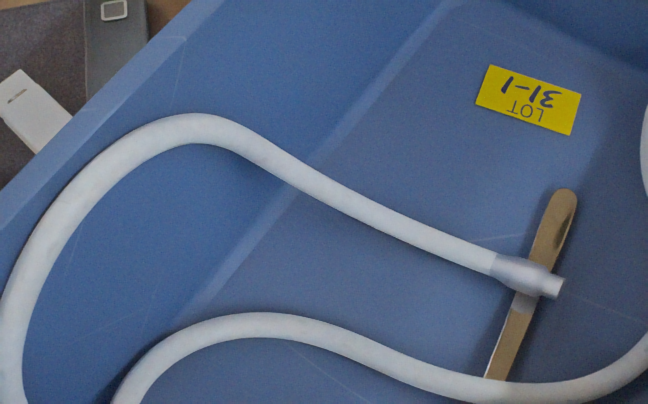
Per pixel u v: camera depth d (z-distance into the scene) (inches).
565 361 14.70
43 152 10.54
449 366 14.68
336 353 14.82
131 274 13.10
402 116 17.30
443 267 15.63
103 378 13.82
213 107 12.88
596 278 15.49
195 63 11.93
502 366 14.34
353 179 16.57
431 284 15.46
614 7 16.99
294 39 14.00
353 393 14.46
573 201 16.05
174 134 11.54
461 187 16.47
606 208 16.23
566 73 17.87
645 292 15.33
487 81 17.67
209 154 13.43
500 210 16.22
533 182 16.52
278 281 15.51
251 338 14.96
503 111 17.29
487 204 16.28
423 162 16.75
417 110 17.38
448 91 17.62
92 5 18.35
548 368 14.64
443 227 16.04
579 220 16.10
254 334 14.67
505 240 15.90
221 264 15.50
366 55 16.73
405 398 14.41
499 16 18.66
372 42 16.69
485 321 15.09
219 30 12.04
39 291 10.52
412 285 15.46
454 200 16.33
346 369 14.67
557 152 16.87
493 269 15.03
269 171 14.38
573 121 17.17
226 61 12.58
